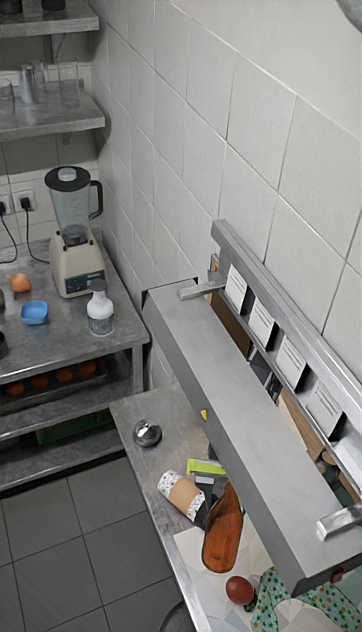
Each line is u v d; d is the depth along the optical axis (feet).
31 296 6.924
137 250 6.260
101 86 6.001
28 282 6.904
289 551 2.581
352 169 2.432
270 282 3.280
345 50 2.307
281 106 2.834
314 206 2.774
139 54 4.648
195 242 4.468
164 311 3.720
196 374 3.324
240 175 3.445
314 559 2.537
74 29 5.121
